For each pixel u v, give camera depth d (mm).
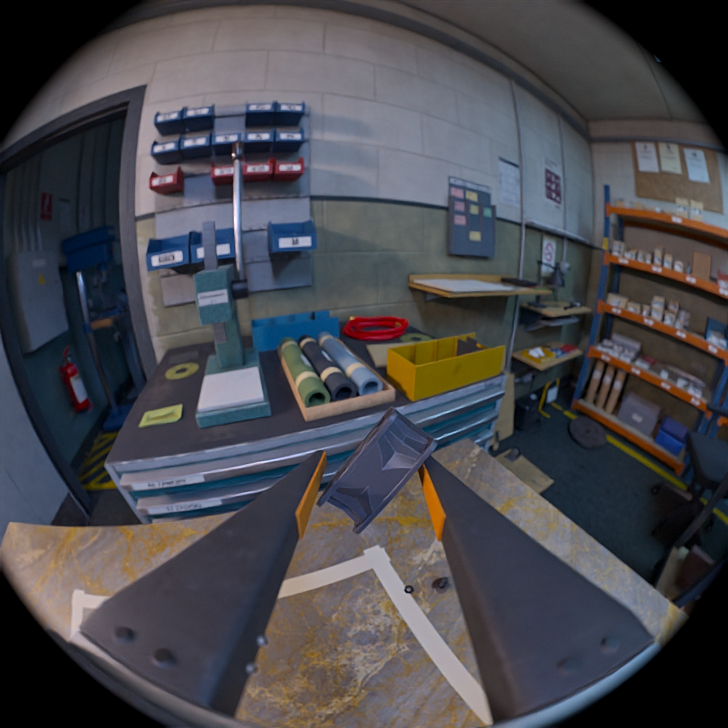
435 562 332
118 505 1123
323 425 534
